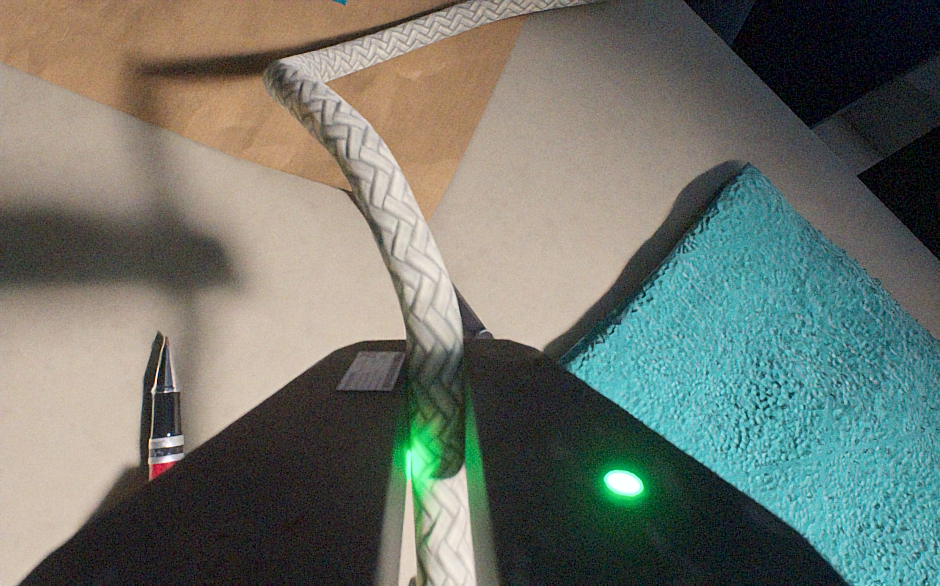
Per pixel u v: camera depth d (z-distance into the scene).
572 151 0.226
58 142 0.214
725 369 0.200
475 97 0.226
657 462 0.065
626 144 0.228
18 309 0.199
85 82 0.218
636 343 0.198
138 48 0.223
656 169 0.226
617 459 0.065
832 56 0.478
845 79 0.482
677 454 0.067
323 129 0.109
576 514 0.055
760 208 0.211
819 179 0.229
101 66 0.220
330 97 0.113
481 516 0.064
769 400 0.197
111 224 0.208
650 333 0.199
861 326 0.207
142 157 0.214
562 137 0.227
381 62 0.228
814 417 0.195
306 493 0.058
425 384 0.095
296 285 0.207
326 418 0.075
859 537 0.191
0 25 0.221
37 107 0.216
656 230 0.220
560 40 0.237
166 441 0.182
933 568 0.185
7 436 0.190
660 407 0.193
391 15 0.233
